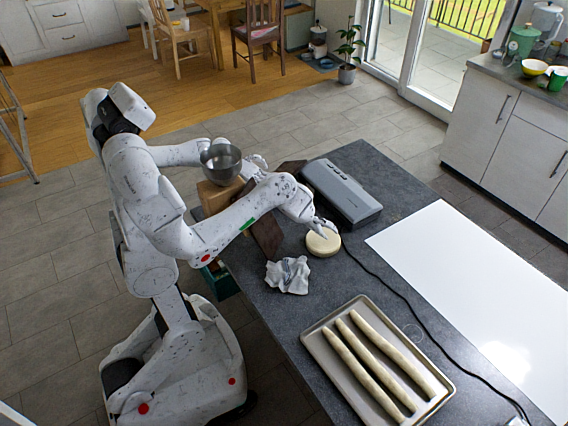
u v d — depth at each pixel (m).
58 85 4.265
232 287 2.331
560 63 2.513
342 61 4.546
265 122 3.720
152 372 1.524
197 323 1.528
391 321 1.227
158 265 1.175
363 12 4.121
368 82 4.257
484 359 1.158
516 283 1.341
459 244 1.465
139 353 1.688
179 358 1.561
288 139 3.522
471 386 1.103
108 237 2.719
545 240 2.669
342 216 1.518
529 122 2.410
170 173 3.200
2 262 2.573
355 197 1.539
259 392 1.981
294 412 1.914
